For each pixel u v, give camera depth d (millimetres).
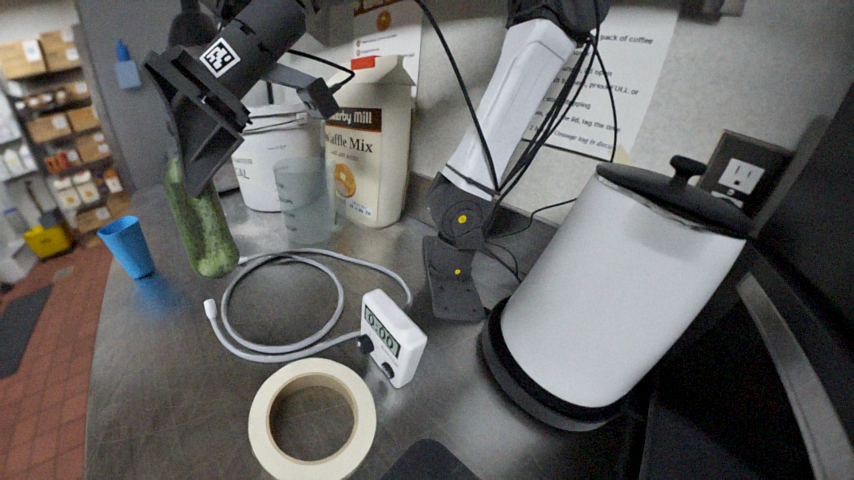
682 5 113
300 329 294
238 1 170
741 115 109
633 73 174
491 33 283
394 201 464
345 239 468
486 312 300
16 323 1234
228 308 322
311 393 227
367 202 456
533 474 151
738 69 98
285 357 253
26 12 1138
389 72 330
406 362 196
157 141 1222
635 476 127
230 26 170
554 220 320
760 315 76
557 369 171
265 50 198
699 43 116
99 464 150
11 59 1100
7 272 1568
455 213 278
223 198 669
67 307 1424
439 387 228
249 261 413
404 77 349
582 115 236
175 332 284
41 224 1782
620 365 135
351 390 207
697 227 77
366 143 396
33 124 1458
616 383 142
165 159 1028
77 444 736
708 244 82
